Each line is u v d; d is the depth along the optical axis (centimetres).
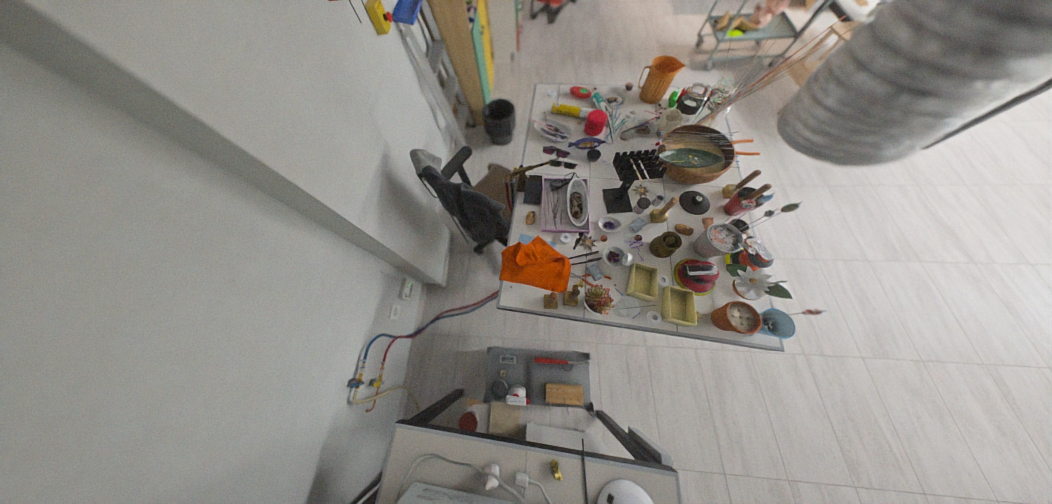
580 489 70.0
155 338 49.1
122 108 43.9
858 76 40.0
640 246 96.6
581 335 154.9
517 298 92.6
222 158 55.4
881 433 125.3
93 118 41.7
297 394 79.5
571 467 72.0
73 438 40.4
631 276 89.2
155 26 39.7
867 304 148.5
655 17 277.9
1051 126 184.5
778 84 223.3
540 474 72.0
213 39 46.9
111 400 44.0
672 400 137.9
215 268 58.2
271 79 57.4
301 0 78.3
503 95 248.0
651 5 287.6
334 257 93.4
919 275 152.3
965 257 154.2
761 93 220.8
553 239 100.8
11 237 35.3
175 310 51.8
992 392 127.9
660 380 142.1
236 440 63.1
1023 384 128.2
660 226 99.1
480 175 210.9
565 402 101.6
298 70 63.9
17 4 30.0
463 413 143.7
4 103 34.7
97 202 42.2
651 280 90.5
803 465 123.0
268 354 70.4
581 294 91.2
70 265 39.9
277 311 72.7
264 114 56.1
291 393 77.5
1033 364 131.0
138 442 47.2
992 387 128.7
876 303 148.3
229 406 61.5
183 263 52.8
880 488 117.7
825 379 135.9
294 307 77.9
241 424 64.1
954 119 37.3
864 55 38.9
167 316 50.6
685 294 87.9
